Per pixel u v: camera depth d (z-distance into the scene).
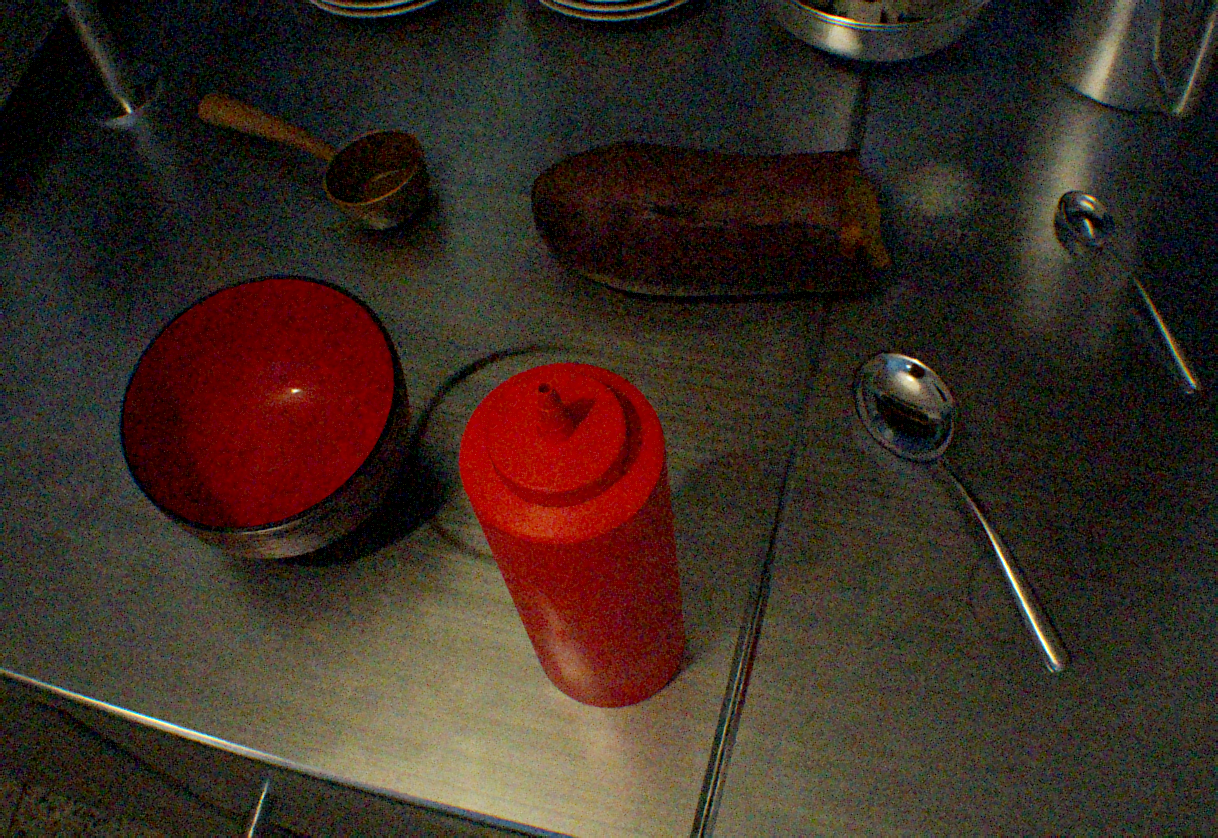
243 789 0.647
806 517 0.506
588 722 0.475
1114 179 0.572
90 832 1.364
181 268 0.593
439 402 0.545
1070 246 0.556
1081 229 0.558
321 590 0.509
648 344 0.550
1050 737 0.455
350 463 0.520
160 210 0.611
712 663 0.481
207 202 0.611
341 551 0.516
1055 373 0.527
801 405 0.534
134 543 0.526
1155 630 0.470
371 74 0.641
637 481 0.344
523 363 0.551
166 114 0.643
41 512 0.537
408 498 0.525
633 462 0.346
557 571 0.356
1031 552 0.490
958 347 0.537
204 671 0.496
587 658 0.423
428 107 0.626
